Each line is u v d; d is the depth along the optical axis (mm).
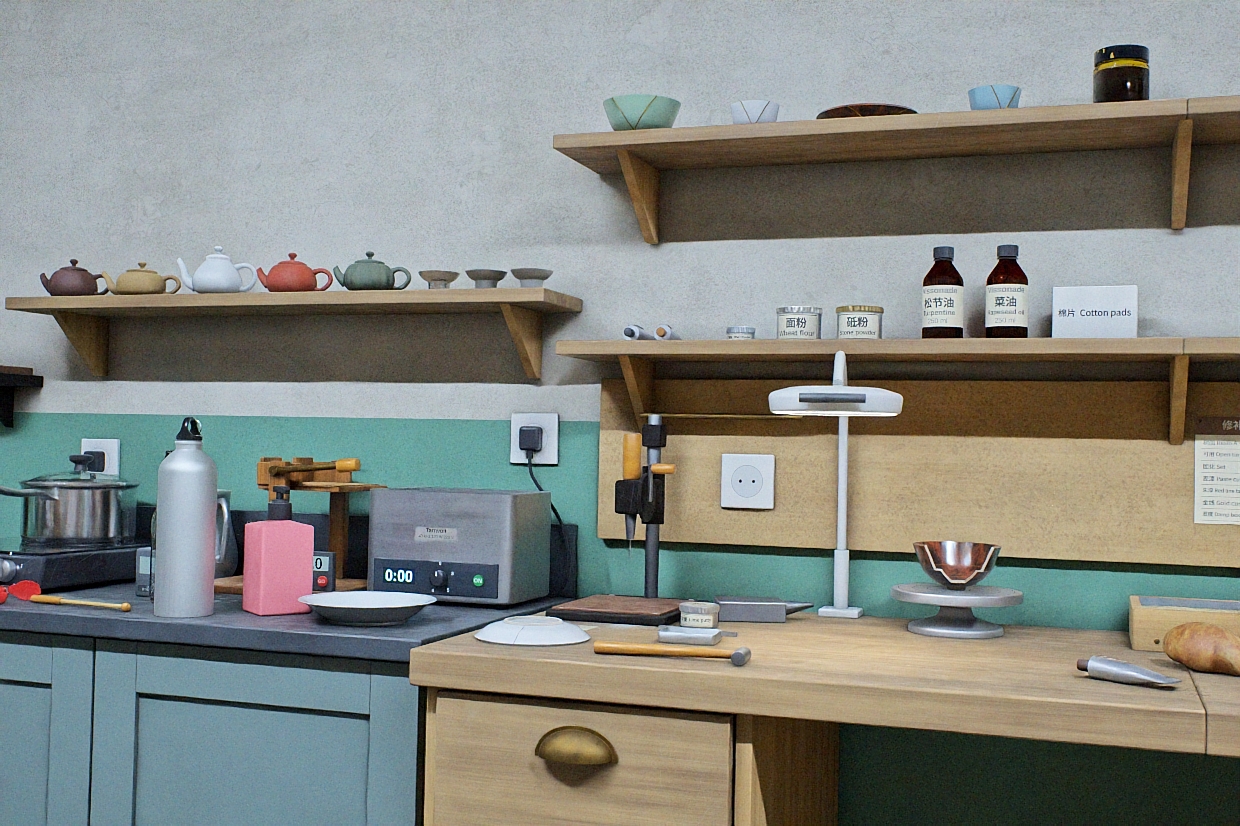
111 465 2551
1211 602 1899
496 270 2192
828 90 2140
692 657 1634
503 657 1616
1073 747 1989
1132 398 1960
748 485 2130
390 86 2395
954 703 1445
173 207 2536
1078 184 2013
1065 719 1408
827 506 2098
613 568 2230
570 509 2258
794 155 2081
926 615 2064
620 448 2212
